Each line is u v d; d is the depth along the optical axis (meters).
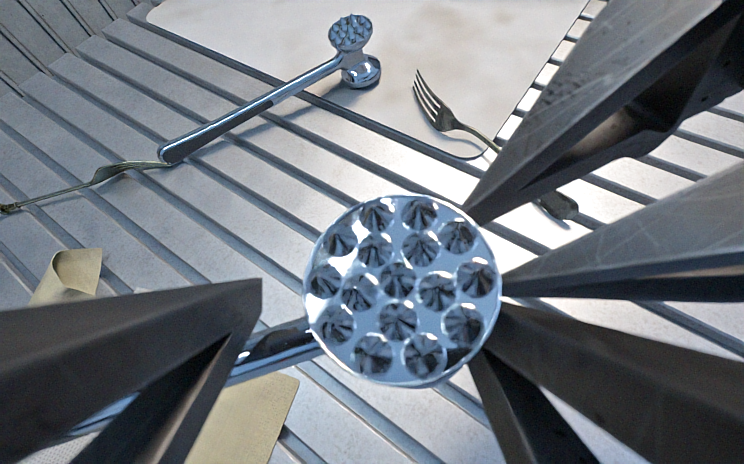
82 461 0.054
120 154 0.357
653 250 0.068
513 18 0.390
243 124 0.359
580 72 0.084
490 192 0.090
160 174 0.339
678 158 0.289
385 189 0.304
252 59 0.403
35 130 0.388
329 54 0.393
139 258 0.297
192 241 0.299
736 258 0.063
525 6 0.398
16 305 0.287
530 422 0.066
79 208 0.329
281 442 0.227
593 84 0.082
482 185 0.092
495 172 0.091
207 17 0.453
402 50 0.384
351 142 0.333
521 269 0.081
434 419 0.219
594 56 0.083
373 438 0.218
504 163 0.090
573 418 0.212
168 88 0.399
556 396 0.055
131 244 0.304
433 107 0.317
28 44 0.582
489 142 0.300
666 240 0.067
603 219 0.271
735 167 0.064
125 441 0.057
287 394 0.234
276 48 0.408
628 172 0.288
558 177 0.100
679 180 0.280
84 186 0.329
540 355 0.059
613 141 0.101
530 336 0.062
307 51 0.399
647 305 0.248
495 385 0.073
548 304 0.246
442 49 0.378
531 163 0.088
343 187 0.310
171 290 0.067
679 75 0.098
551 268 0.077
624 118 0.104
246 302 0.084
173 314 0.055
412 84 0.357
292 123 0.354
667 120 0.108
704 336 0.237
